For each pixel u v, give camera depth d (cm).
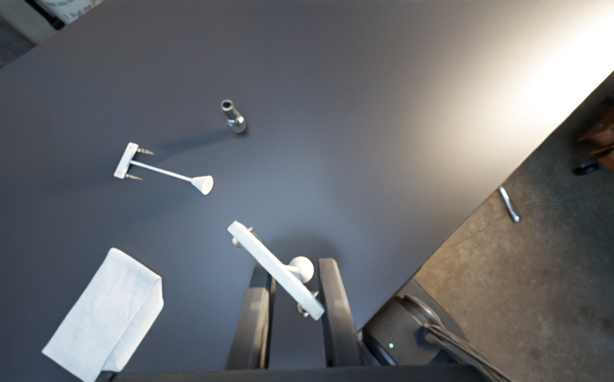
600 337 105.9
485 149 35.9
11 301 32.3
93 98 37.8
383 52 39.1
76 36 40.0
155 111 37.3
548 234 114.3
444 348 45.3
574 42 39.2
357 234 33.7
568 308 108.2
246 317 8.2
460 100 37.4
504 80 38.0
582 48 39.0
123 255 32.7
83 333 31.1
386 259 33.0
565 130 124.1
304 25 40.1
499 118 36.8
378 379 5.2
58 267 33.1
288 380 5.2
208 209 34.4
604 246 113.1
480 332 106.5
